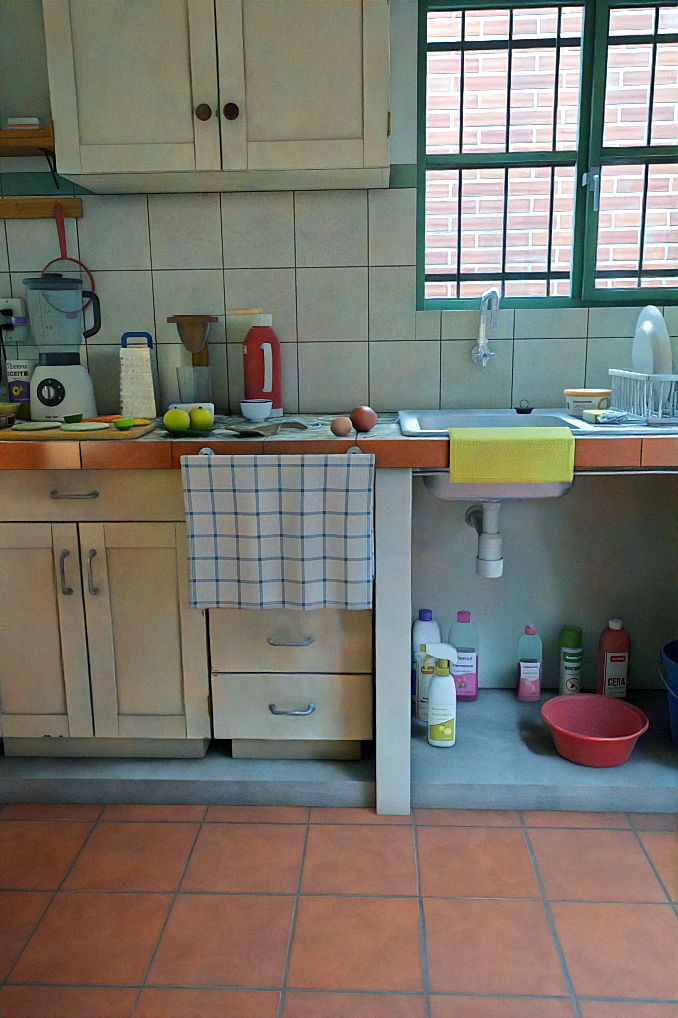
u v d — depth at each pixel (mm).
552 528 2421
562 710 2220
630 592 2450
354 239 2272
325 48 1912
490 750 2145
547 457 1765
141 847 1879
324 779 2016
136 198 2278
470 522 2421
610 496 2394
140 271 2318
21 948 1578
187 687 2028
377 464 1793
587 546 2427
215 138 1957
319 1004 1436
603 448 1762
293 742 2105
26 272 2335
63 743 2137
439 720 2148
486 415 2240
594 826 1935
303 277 2300
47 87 2239
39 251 2320
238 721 2040
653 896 1697
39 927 1633
